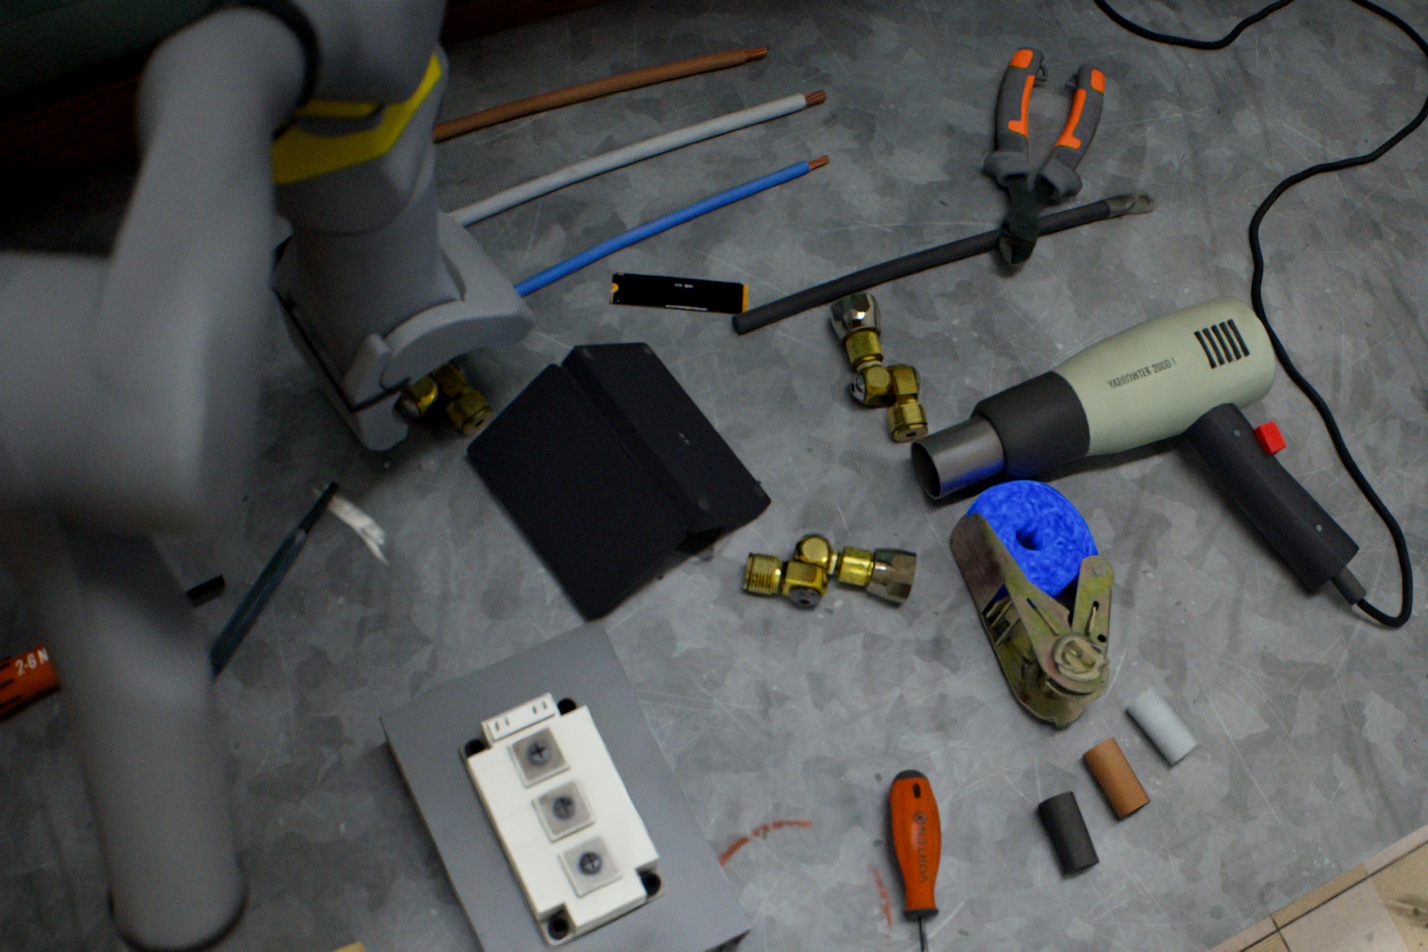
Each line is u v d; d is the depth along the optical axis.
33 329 0.272
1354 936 1.901
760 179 0.864
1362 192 1.025
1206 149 0.989
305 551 0.734
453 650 0.749
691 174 0.859
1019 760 0.832
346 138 0.467
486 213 0.804
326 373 0.637
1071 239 0.932
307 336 0.631
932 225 0.902
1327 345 0.975
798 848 0.782
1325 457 0.950
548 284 0.813
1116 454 0.900
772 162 0.879
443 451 0.771
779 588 0.801
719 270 0.849
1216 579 0.900
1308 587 0.909
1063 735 0.844
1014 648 0.843
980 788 0.821
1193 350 0.851
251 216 0.302
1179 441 0.917
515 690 0.709
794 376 0.847
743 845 0.773
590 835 0.680
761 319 0.840
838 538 0.831
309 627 0.726
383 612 0.741
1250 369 0.869
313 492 0.743
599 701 0.721
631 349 0.796
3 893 0.641
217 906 0.432
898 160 0.907
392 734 0.684
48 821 0.658
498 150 0.824
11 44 0.642
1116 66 0.985
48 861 0.653
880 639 0.824
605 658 0.727
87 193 0.733
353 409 0.637
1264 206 0.983
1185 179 0.975
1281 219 0.992
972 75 0.944
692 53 0.882
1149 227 0.954
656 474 0.755
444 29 0.811
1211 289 0.956
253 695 0.709
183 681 0.365
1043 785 0.833
